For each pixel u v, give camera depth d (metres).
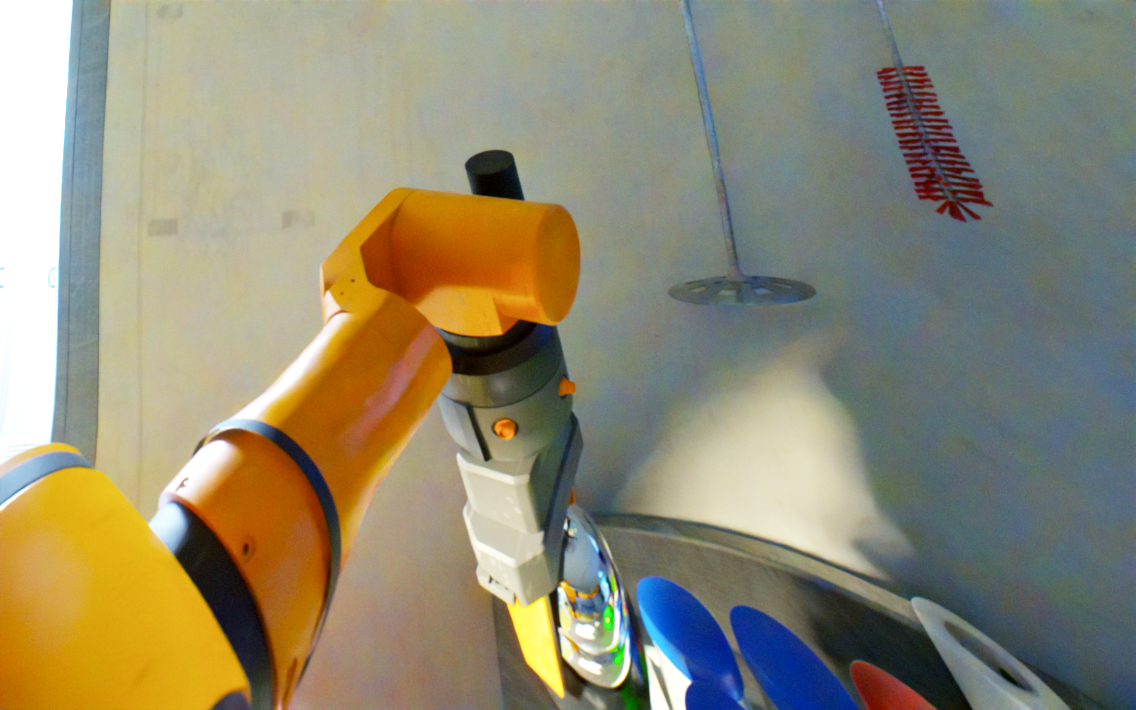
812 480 0.653
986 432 0.653
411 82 0.824
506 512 0.371
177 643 0.174
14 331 2.895
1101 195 0.691
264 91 0.852
